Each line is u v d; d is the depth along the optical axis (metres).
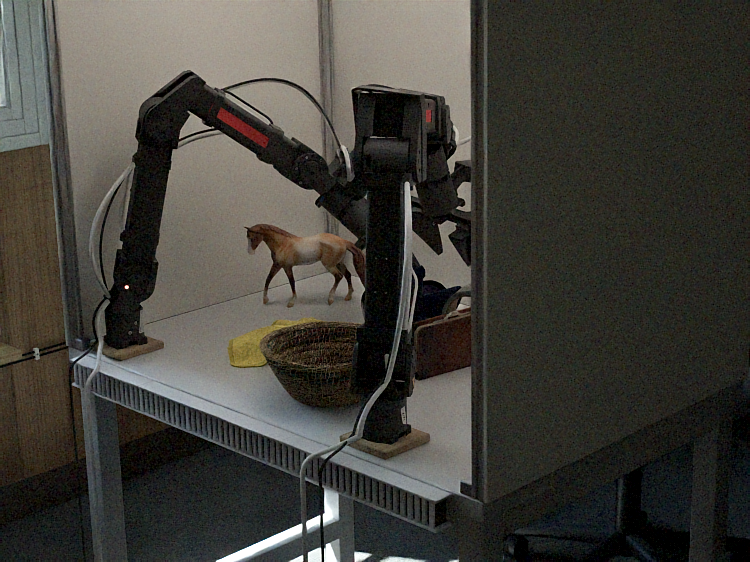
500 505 1.832
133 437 3.633
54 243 3.362
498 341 1.759
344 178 2.391
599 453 1.970
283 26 2.620
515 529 1.882
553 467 1.889
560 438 1.888
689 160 1.985
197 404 2.156
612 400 1.958
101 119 2.380
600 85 1.811
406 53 2.564
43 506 3.468
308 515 3.420
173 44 2.455
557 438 1.883
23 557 3.242
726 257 2.101
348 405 2.132
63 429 3.475
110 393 2.301
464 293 2.347
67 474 3.502
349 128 2.706
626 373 1.970
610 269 1.899
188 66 2.486
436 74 2.525
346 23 2.653
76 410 3.493
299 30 2.649
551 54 1.731
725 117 2.030
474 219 1.716
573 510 3.418
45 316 3.381
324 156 2.741
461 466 1.913
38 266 3.343
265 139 2.343
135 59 2.406
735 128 2.054
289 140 2.357
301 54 2.663
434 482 1.866
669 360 2.042
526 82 1.707
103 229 2.301
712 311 2.100
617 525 3.032
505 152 1.703
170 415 2.192
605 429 1.959
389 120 1.961
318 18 2.673
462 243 2.261
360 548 3.253
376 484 1.895
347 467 1.926
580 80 1.780
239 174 2.610
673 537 3.047
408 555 3.216
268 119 2.388
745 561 3.076
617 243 1.899
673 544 3.048
